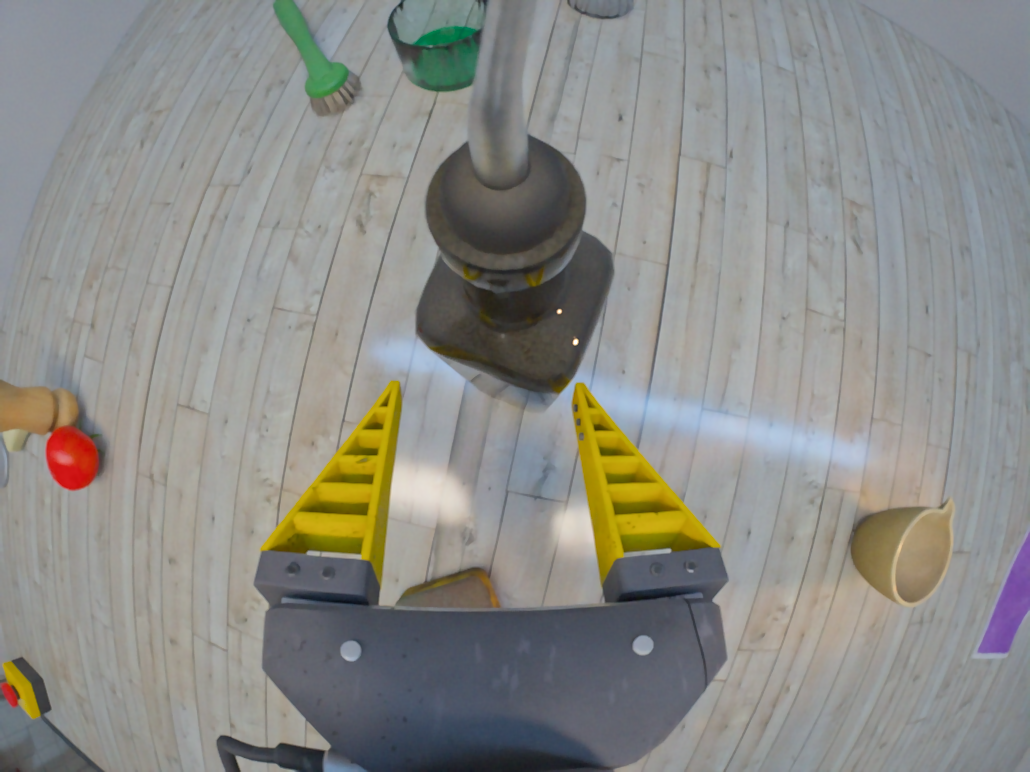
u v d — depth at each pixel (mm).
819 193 349
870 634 310
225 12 400
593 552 330
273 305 355
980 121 355
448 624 116
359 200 360
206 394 350
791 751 301
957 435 323
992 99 359
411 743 90
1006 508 310
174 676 327
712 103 360
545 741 92
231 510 341
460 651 110
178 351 355
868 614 313
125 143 385
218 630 331
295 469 342
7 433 329
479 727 95
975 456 320
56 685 325
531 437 339
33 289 375
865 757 292
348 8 386
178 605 334
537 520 333
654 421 337
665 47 368
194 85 387
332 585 127
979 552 309
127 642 331
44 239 381
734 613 320
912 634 306
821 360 336
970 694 286
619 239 350
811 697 307
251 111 376
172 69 394
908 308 337
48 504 348
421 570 332
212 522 340
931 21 320
